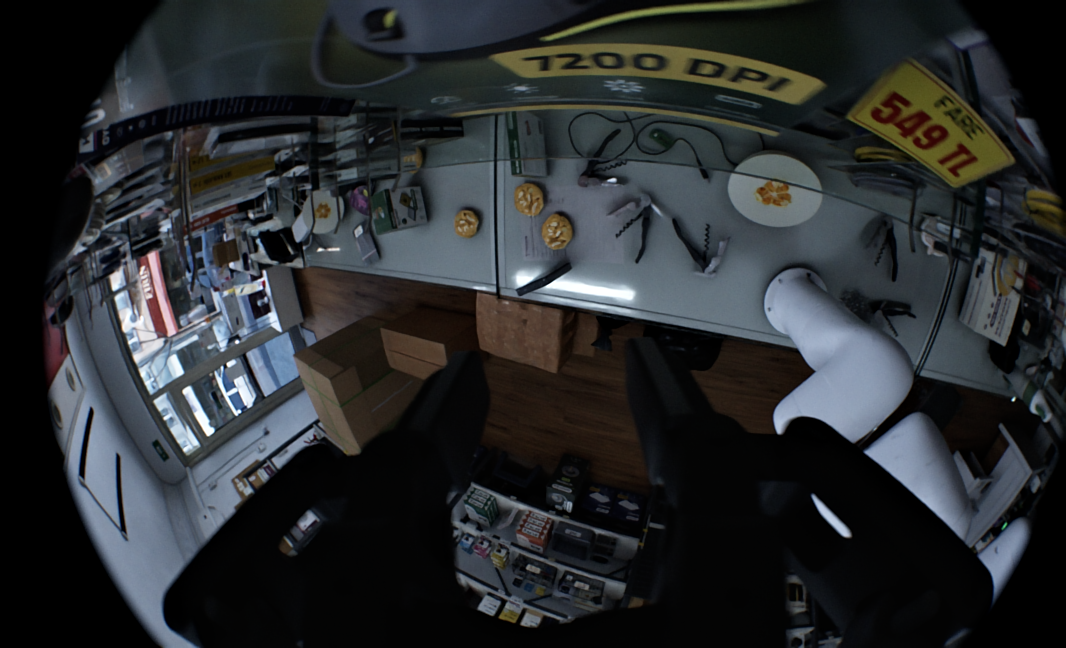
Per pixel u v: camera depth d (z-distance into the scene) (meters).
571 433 2.133
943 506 0.086
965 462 0.735
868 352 0.197
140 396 1.052
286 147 0.543
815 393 0.238
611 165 0.471
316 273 2.690
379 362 2.053
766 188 0.349
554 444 2.248
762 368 1.447
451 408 0.066
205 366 2.028
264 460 1.866
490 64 0.053
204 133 0.093
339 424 1.894
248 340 2.636
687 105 0.068
